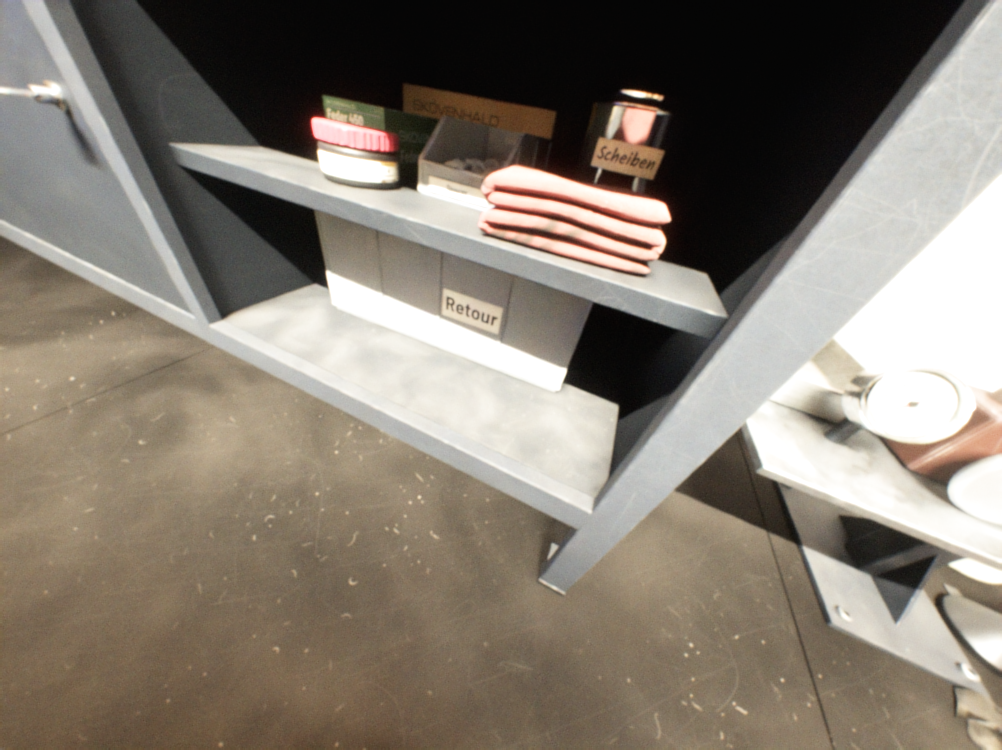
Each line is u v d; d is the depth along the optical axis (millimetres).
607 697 354
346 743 297
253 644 339
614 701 352
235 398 594
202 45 324
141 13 282
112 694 295
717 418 191
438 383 407
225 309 441
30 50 267
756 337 158
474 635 378
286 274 506
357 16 455
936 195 110
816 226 128
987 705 397
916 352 703
